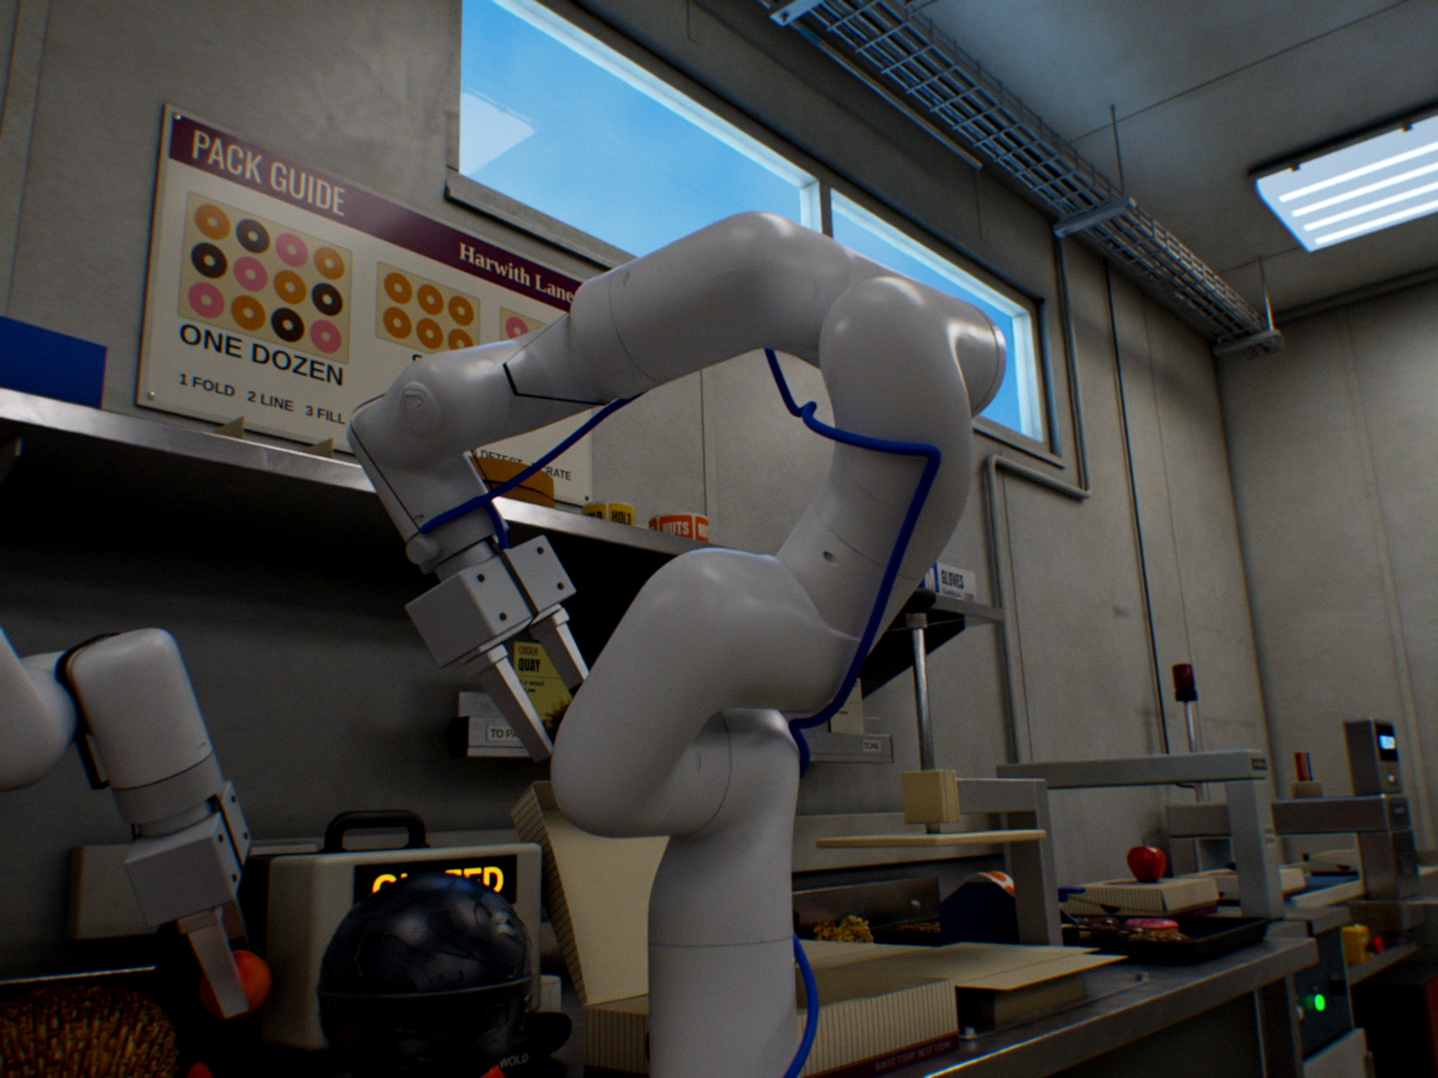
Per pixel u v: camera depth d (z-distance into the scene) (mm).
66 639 1317
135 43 1507
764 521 2322
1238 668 4303
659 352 755
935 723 2664
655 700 662
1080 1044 1266
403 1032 755
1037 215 3667
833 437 656
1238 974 1647
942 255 3192
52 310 1370
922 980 1198
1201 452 4446
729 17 2562
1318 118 3283
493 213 1910
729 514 2242
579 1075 1112
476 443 855
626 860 1256
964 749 2738
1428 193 3536
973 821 2631
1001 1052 1146
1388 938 3101
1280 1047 1882
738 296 713
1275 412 4580
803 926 2076
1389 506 4253
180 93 1544
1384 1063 3227
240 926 958
